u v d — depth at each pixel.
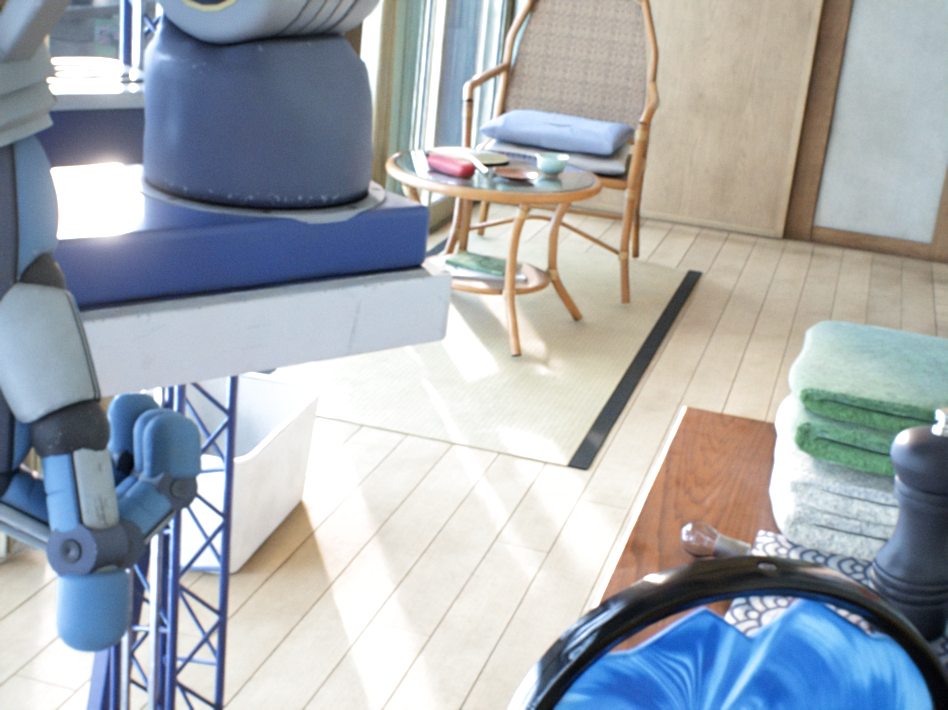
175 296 0.783
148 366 0.762
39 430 0.337
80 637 0.332
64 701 2.113
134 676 2.194
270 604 2.446
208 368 0.787
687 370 3.882
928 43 5.211
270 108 0.806
